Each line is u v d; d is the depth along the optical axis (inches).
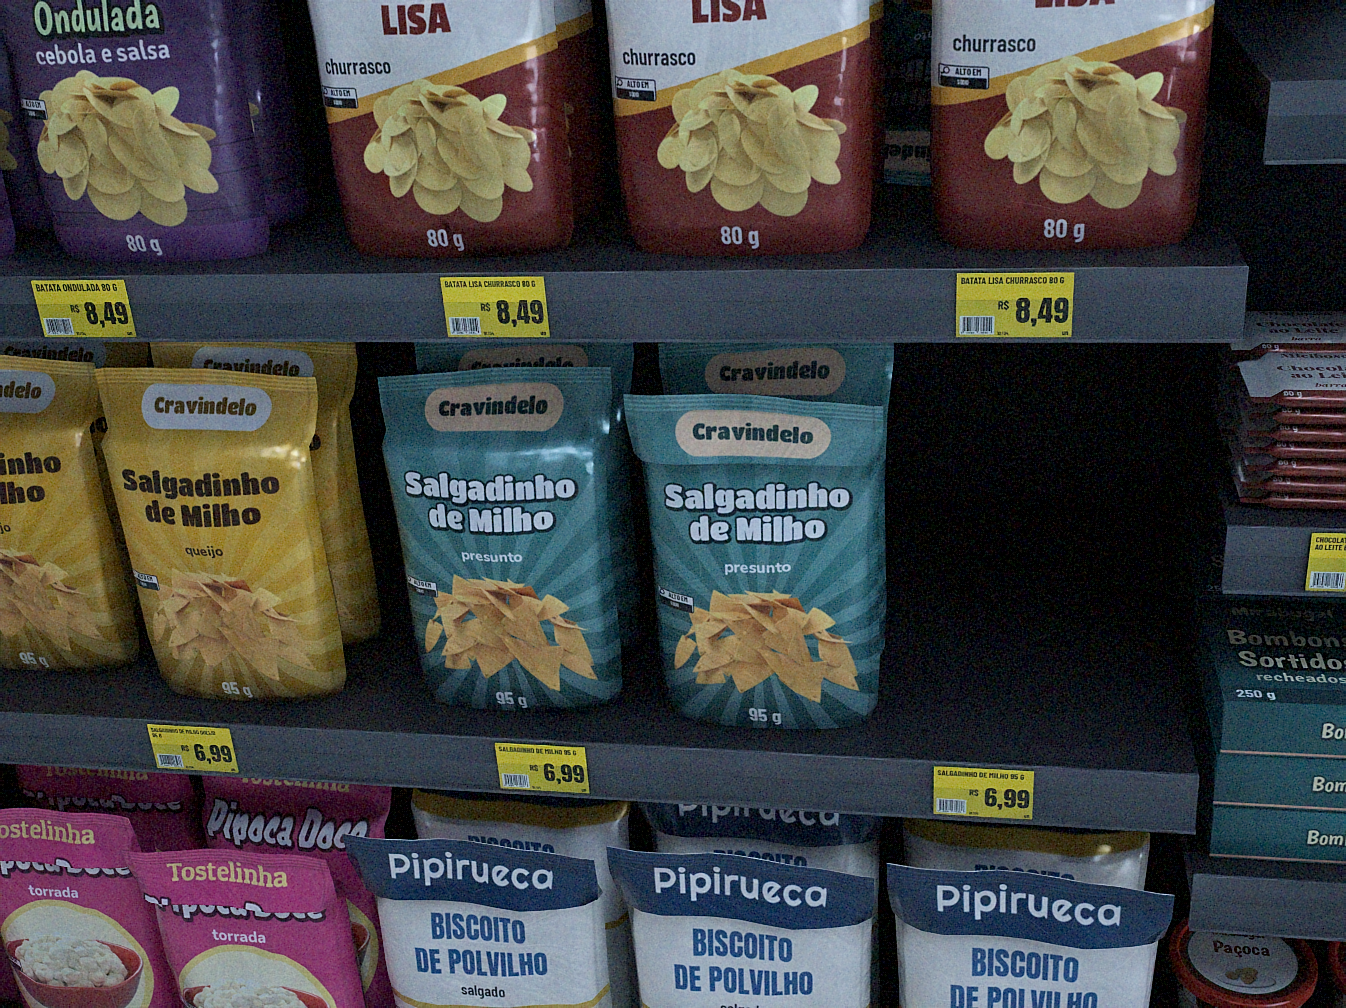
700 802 42.18
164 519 43.00
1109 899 40.90
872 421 37.95
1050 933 41.29
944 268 34.83
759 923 42.75
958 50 33.98
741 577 40.05
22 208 43.07
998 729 41.64
